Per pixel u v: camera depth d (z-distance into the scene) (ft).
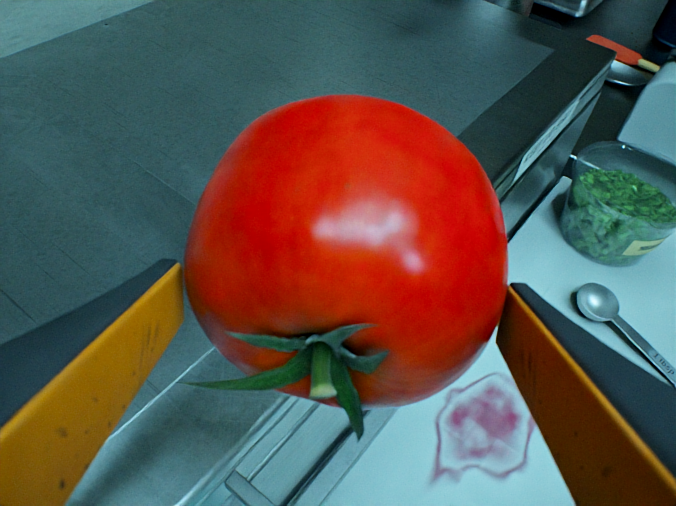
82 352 0.242
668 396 0.230
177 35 1.626
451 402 1.456
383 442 1.369
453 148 0.324
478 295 0.301
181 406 0.871
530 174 1.610
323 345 0.334
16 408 0.197
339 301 0.283
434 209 0.287
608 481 0.217
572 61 1.714
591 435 0.234
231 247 0.297
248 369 0.361
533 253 1.840
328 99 0.327
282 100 1.445
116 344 0.271
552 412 0.277
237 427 0.856
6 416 0.192
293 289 0.285
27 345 0.239
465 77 1.593
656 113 2.096
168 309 0.350
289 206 0.281
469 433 1.400
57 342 0.244
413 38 1.725
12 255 1.039
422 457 1.352
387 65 1.604
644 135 2.170
